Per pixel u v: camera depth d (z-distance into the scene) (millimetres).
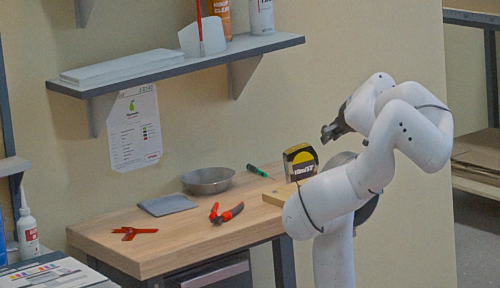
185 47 3629
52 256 3340
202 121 3841
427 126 2987
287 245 3935
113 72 3481
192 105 3816
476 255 5838
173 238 3433
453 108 7095
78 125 3627
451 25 6983
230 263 3483
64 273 3219
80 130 3632
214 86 3847
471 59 6909
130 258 3335
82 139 3639
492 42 6669
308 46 4010
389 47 4180
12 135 3473
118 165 3710
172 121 3787
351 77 4114
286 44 3718
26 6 3497
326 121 4085
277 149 3999
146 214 3635
